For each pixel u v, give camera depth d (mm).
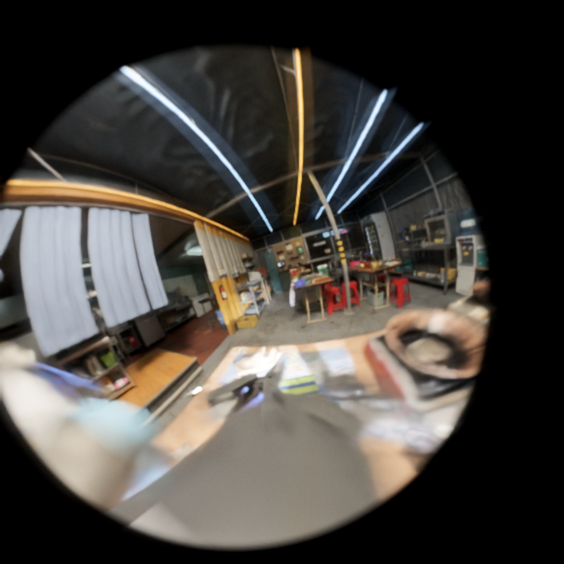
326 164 999
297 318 2197
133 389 952
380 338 206
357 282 2130
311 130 523
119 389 832
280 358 453
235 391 78
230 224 3472
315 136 578
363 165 782
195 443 181
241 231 4289
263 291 3604
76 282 558
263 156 978
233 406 64
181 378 1234
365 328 1073
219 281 2432
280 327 2111
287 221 3847
